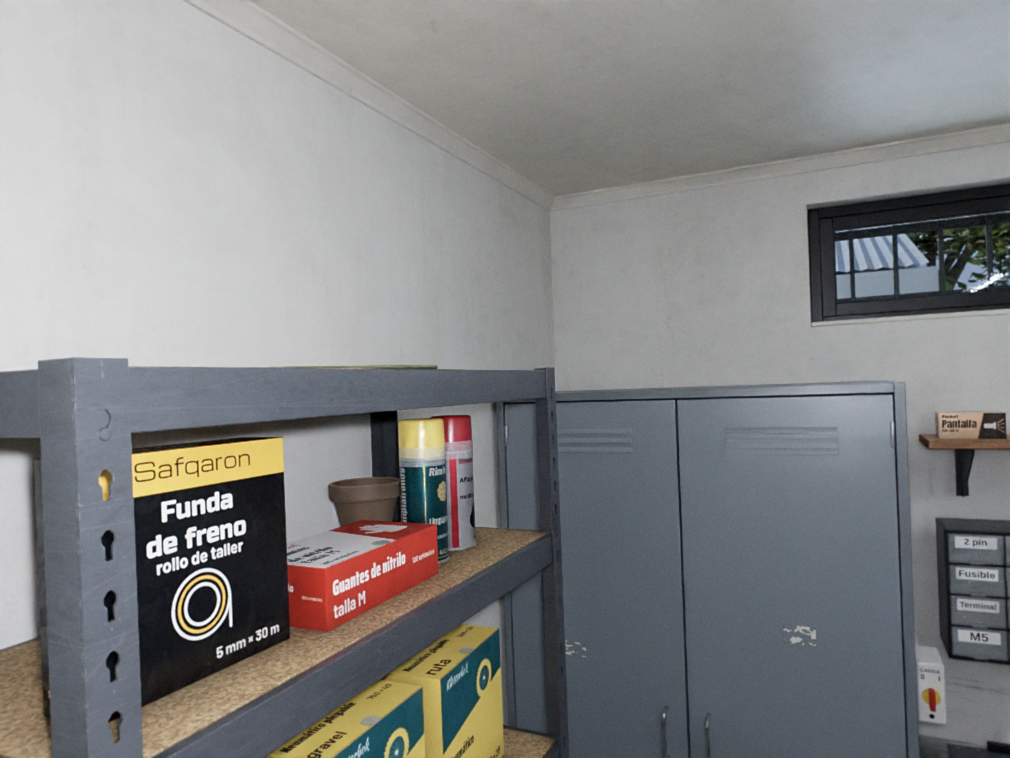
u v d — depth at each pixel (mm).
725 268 1943
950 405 1719
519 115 1473
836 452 1407
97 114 824
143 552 548
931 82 1383
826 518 1420
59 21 786
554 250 2161
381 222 1344
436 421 957
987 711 1695
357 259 1271
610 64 1252
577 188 2043
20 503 731
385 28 1098
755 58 1250
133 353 855
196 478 594
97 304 815
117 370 441
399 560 820
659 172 1915
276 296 1081
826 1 1067
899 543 1372
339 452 1206
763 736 1479
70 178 791
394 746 824
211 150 976
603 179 1962
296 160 1133
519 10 1060
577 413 1647
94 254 814
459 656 980
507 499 1733
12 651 676
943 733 1735
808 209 1909
